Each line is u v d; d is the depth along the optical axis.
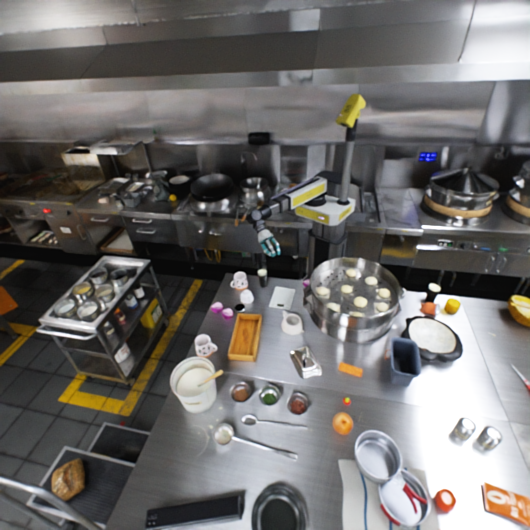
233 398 1.533
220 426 1.424
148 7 2.432
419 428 1.387
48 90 2.608
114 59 2.584
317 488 1.234
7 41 2.939
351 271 2.004
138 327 2.789
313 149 3.280
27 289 3.578
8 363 2.768
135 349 2.597
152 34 2.628
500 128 2.890
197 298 3.282
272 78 2.177
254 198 3.282
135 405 2.380
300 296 2.100
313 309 1.840
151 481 1.290
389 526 1.127
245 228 3.076
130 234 3.482
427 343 1.686
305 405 1.487
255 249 3.209
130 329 2.356
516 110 2.780
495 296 3.041
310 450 1.344
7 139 4.239
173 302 3.256
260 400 1.494
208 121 3.470
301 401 1.499
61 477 1.509
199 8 2.361
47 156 4.116
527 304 1.782
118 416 2.320
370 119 3.091
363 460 1.261
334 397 1.526
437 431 1.373
